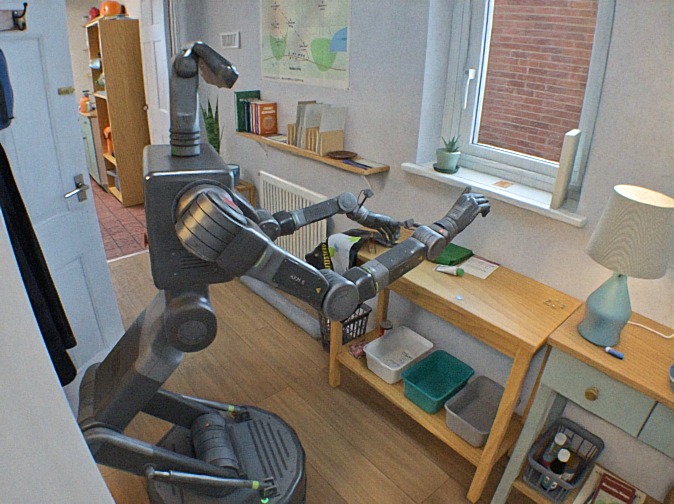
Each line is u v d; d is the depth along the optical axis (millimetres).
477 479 1382
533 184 1461
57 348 1280
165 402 1258
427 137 1669
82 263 1590
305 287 851
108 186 4428
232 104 2701
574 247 1269
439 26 1482
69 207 1484
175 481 1070
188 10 2653
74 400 1625
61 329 1345
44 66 1252
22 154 1249
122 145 3823
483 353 1674
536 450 1285
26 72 1192
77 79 4969
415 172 1634
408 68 1572
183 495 1180
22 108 1211
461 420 1419
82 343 1640
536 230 1359
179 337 917
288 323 2424
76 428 288
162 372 956
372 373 1779
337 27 1790
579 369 1003
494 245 1504
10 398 242
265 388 1954
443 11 1466
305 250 2360
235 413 1447
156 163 794
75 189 1436
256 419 1471
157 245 788
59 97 1340
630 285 1154
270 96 2340
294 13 1981
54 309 1295
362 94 1798
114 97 3609
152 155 853
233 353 2171
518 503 1418
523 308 1228
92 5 4718
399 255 1009
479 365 1706
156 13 2798
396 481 1523
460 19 1481
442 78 1598
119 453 956
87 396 1015
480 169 1616
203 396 1888
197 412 1325
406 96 1620
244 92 2344
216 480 1095
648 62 948
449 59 1573
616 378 915
